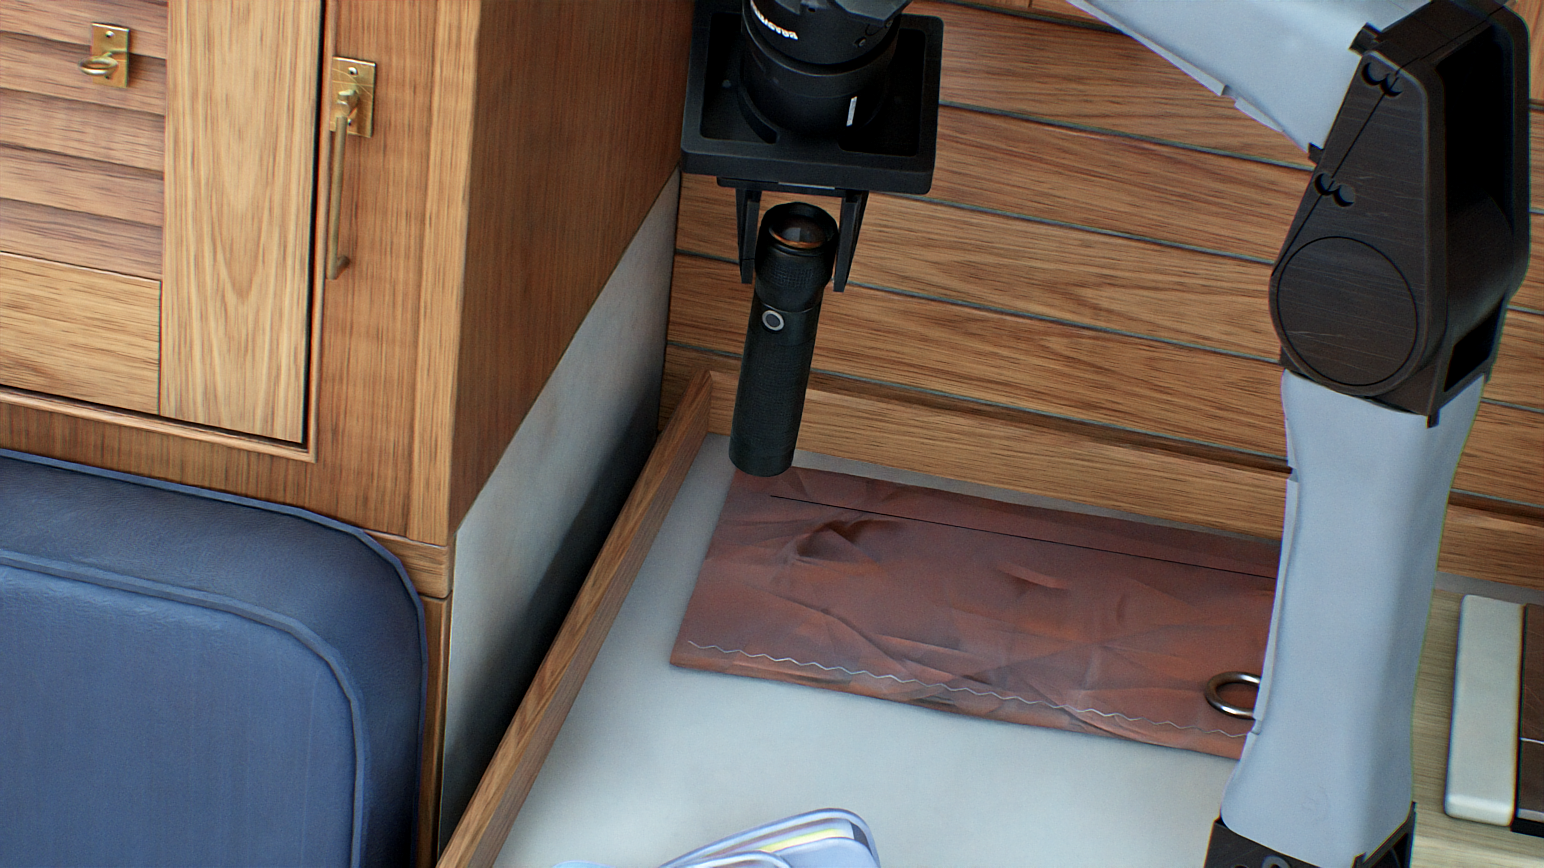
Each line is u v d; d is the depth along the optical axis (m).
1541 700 1.557
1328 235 1.178
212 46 1.376
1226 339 1.804
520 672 1.656
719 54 1.402
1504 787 1.491
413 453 1.438
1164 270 1.794
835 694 1.646
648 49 1.680
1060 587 1.736
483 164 1.392
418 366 1.418
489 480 1.512
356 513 1.462
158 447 1.468
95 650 1.407
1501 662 1.583
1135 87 1.751
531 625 1.661
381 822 1.447
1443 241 1.166
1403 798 1.308
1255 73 1.191
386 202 1.391
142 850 1.445
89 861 1.452
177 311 1.435
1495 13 1.196
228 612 1.391
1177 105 1.751
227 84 1.382
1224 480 1.805
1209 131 1.753
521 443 1.563
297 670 1.391
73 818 1.444
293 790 1.416
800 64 1.327
